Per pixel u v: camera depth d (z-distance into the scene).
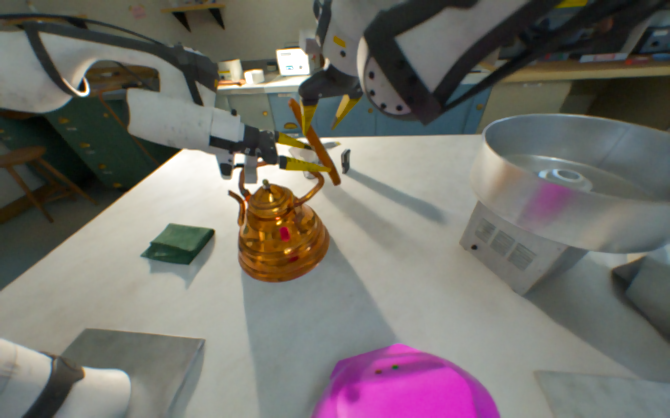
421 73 0.190
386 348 0.392
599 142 0.476
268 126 1.583
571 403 0.358
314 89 0.369
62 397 0.315
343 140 1.168
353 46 0.289
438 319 0.480
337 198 0.812
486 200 0.425
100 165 1.997
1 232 1.959
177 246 0.665
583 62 1.273
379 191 0.826
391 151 1.045
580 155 0.507
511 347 0.433
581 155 0.506
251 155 0.478
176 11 1.576
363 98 1.389
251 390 0.411
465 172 0.878
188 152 1.191
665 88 1.309
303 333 0.478
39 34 0.344
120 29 0.428
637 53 1.322
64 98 0.395
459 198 0.766
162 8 1.689
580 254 0.474
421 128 1.470
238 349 0.464
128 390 0.408
